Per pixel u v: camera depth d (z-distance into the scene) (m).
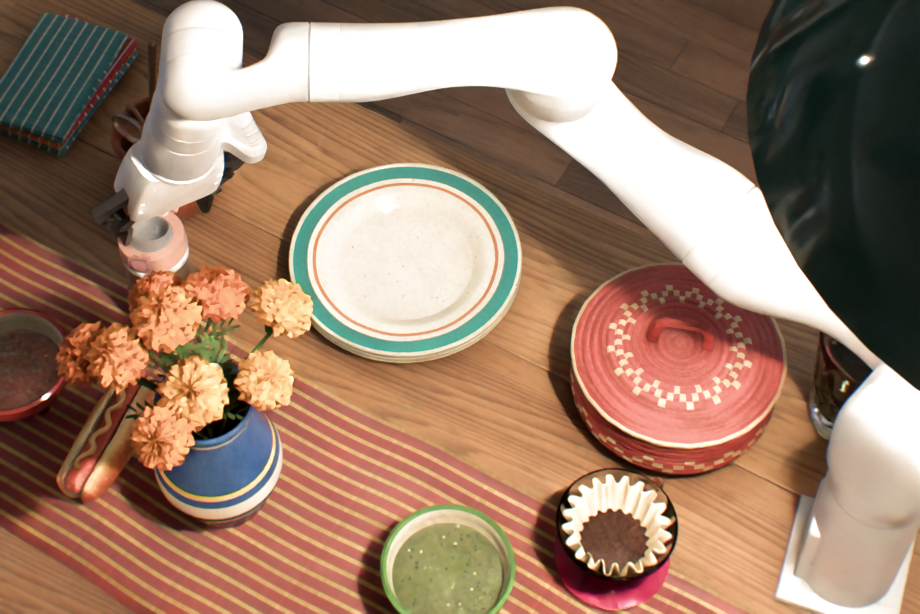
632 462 1.689
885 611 1.612
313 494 1.711
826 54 0.719
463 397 1.778
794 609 1.624
